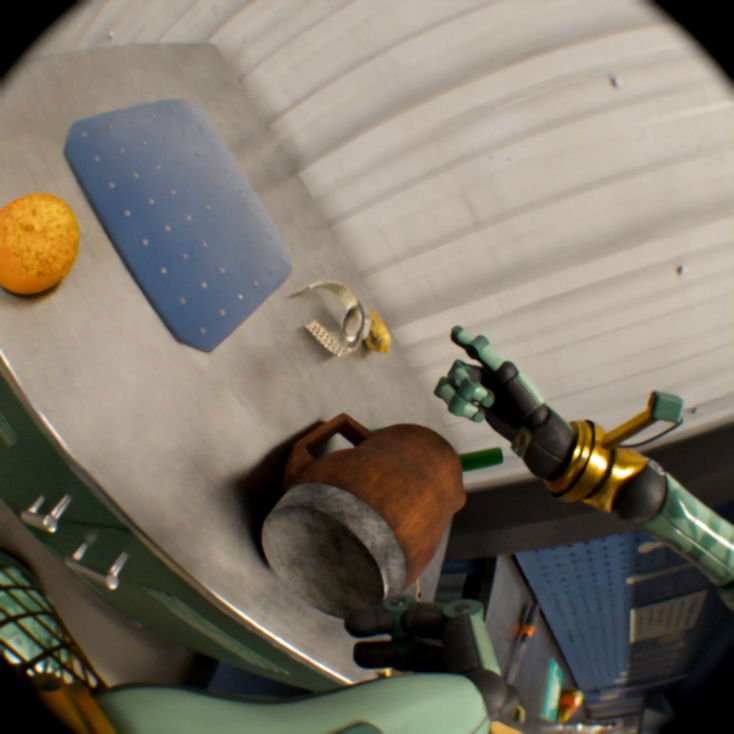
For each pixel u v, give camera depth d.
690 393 0.519
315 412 0.435
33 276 0.193
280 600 0.321
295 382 0.422
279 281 0.433
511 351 0.604
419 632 0.122
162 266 0.309
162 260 0.310
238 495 0.323
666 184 0.388
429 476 0.337
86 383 0.237
